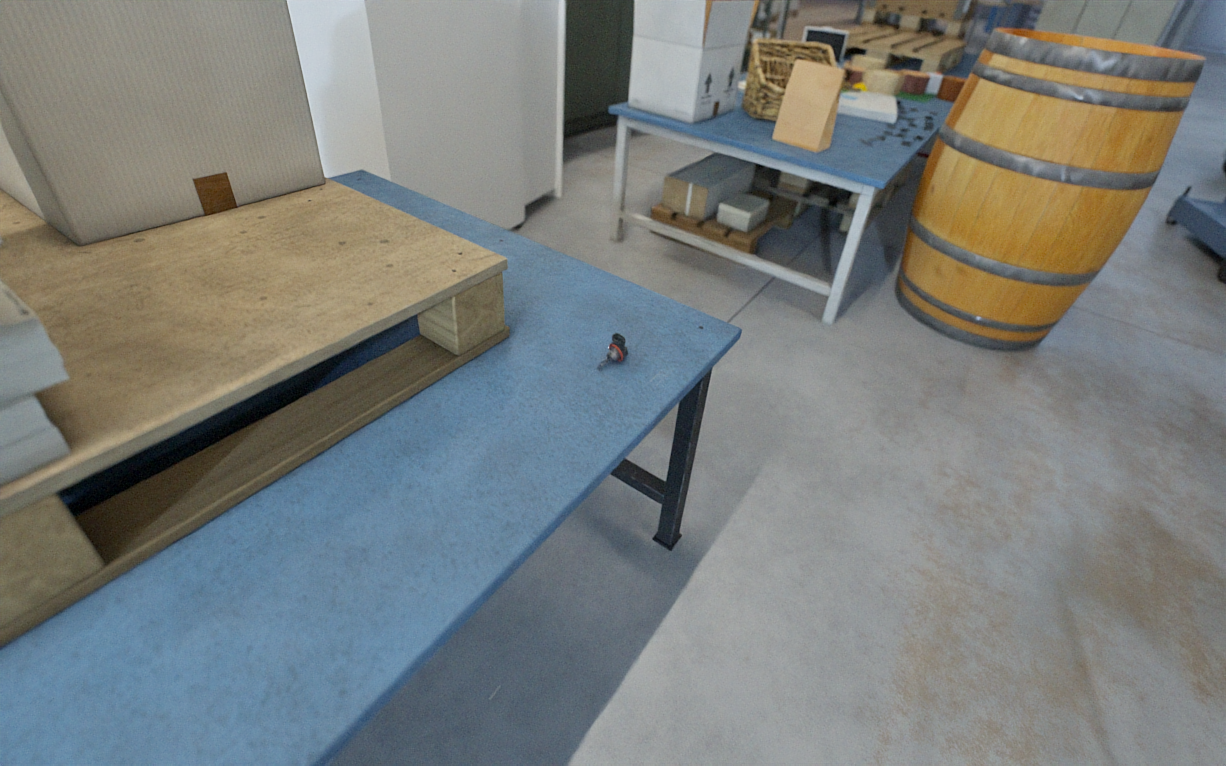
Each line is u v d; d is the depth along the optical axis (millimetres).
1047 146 1746
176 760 448
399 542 619
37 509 484
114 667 496
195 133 839
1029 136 1766
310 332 674
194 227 855
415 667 528
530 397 829
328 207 954
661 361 930
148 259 770
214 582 564
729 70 2269
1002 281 1968
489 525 648
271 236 854
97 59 726
